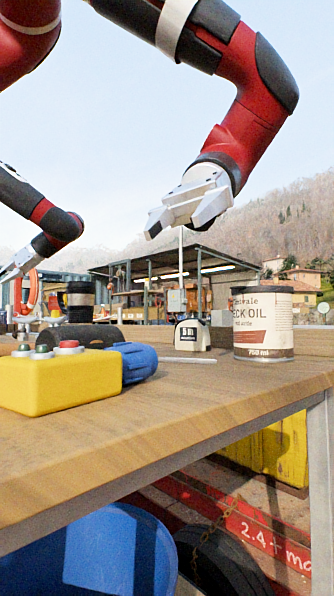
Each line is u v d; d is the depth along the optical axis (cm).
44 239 101.4
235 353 52.5
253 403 28.5
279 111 44.6
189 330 66.1
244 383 33.1
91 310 99.5
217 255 755.9
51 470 15.5
